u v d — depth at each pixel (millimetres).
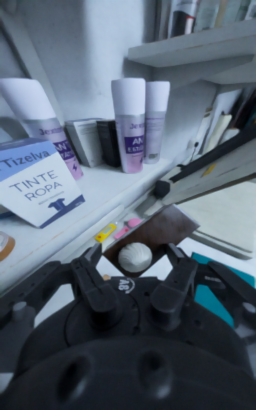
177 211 165
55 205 151
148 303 62
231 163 325
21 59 164
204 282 96
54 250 410
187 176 609
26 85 131
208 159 493
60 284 95
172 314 52
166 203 505
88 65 233
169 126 607
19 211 121
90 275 78
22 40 157
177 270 84
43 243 137
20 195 115
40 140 114
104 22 220
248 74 499
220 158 469
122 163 246
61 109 234
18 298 65
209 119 1148
